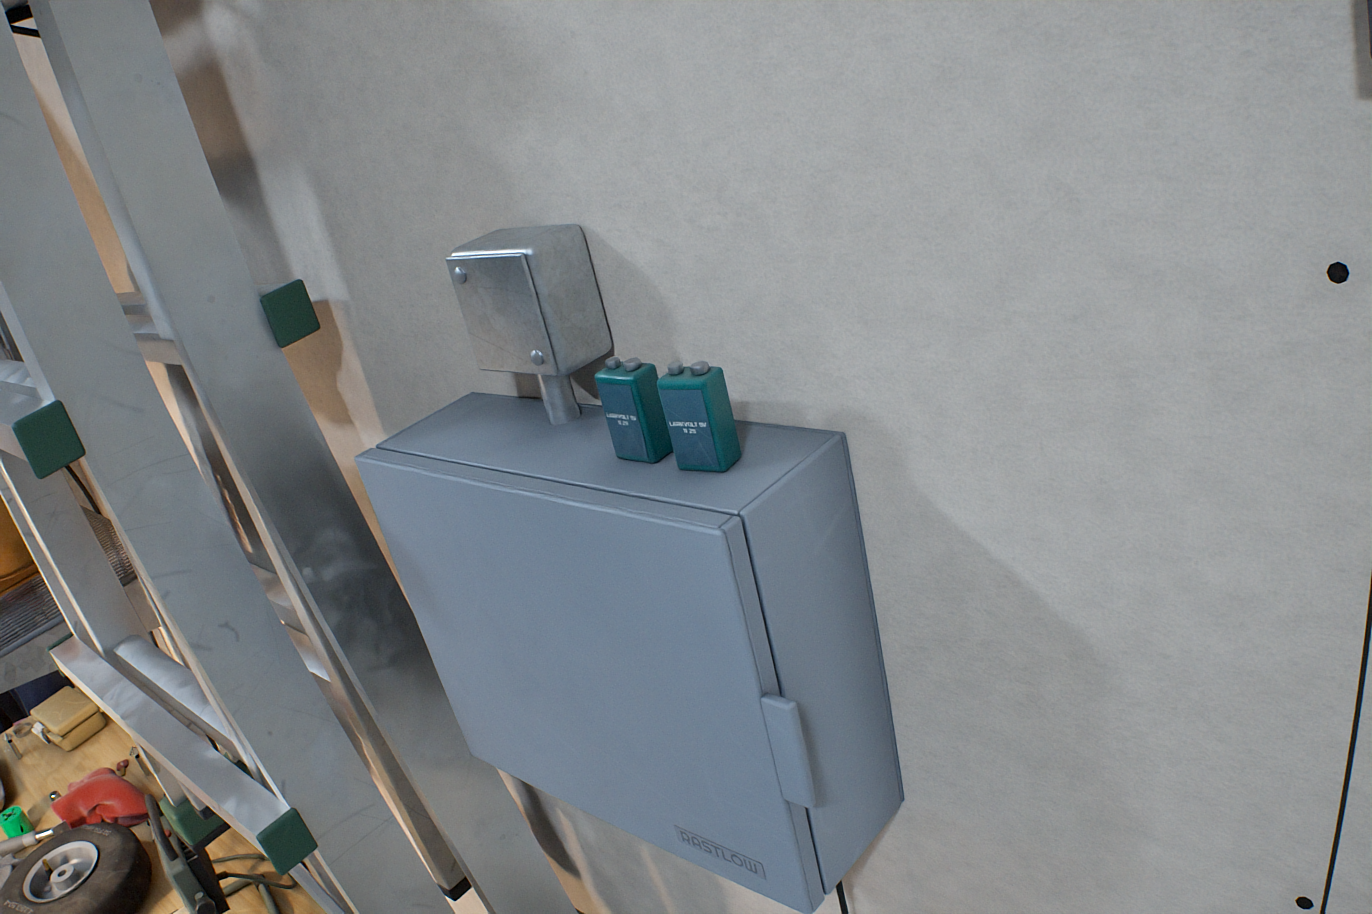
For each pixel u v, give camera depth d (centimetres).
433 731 76.9
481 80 52.2
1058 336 38.1
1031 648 45.7
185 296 63.9
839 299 44.1
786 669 46.0
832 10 37.8
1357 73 27.0
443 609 61.4
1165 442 37.0
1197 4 29.3
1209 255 32.8
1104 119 33.1
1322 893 40.4
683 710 49.2
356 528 72.9
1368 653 34.7
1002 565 44.8
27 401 62.2
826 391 46.9
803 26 39.0
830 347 45.6
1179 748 42.5
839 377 46.1
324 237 69.6
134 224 60.7
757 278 46.5
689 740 50.1
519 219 55.4
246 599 67.2
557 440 54.6
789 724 44.2
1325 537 34.2
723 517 42.5
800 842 48.8
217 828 117.6
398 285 66.1
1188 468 36.8
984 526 44.5
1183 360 35.1
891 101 38.1
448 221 59.6
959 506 44.9
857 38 37.8
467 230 58.8
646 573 46.0
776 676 45.9
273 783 68.3
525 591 53.8
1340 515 33.5
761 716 45.3
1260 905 43.0
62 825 157.3
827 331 45.3
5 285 55.4
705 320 49.9
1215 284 33.1
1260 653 38.0
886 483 47.1
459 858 78.8
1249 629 37.9
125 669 98.4
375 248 66.0
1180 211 32.8
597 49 46.3
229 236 65.5
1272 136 29.6
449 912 77.3
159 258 62.3
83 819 162.0
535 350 52.3
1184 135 31.5
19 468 89.3
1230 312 33.2
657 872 80.6
